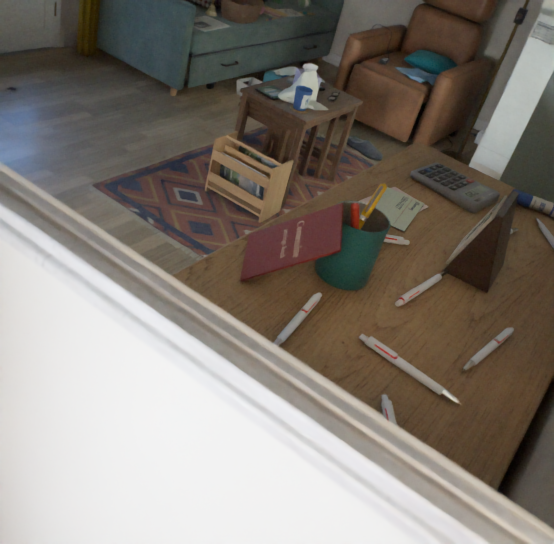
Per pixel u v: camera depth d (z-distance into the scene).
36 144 3.277
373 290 0.874
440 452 0.664
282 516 0.441
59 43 4.396
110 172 3.226
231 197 3.215
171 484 0.507
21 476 0.666
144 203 3.058
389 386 0.727
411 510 0.338
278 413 0.358
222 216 3.129
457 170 1.287
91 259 0.415
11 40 4.085
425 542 0.332
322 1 5.338
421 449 0.350
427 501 0.322
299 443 0.358
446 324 0.850
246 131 4.016
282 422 0.366
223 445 0.449
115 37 4.265
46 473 0.629
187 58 4.027
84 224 0.445
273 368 0.375
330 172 3.694
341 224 0.795
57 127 3.477
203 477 0.478
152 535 0.555
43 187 2.975
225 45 4.245
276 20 4.671
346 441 0.342
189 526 0.515
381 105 4.225
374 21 5.238
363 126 4.558
